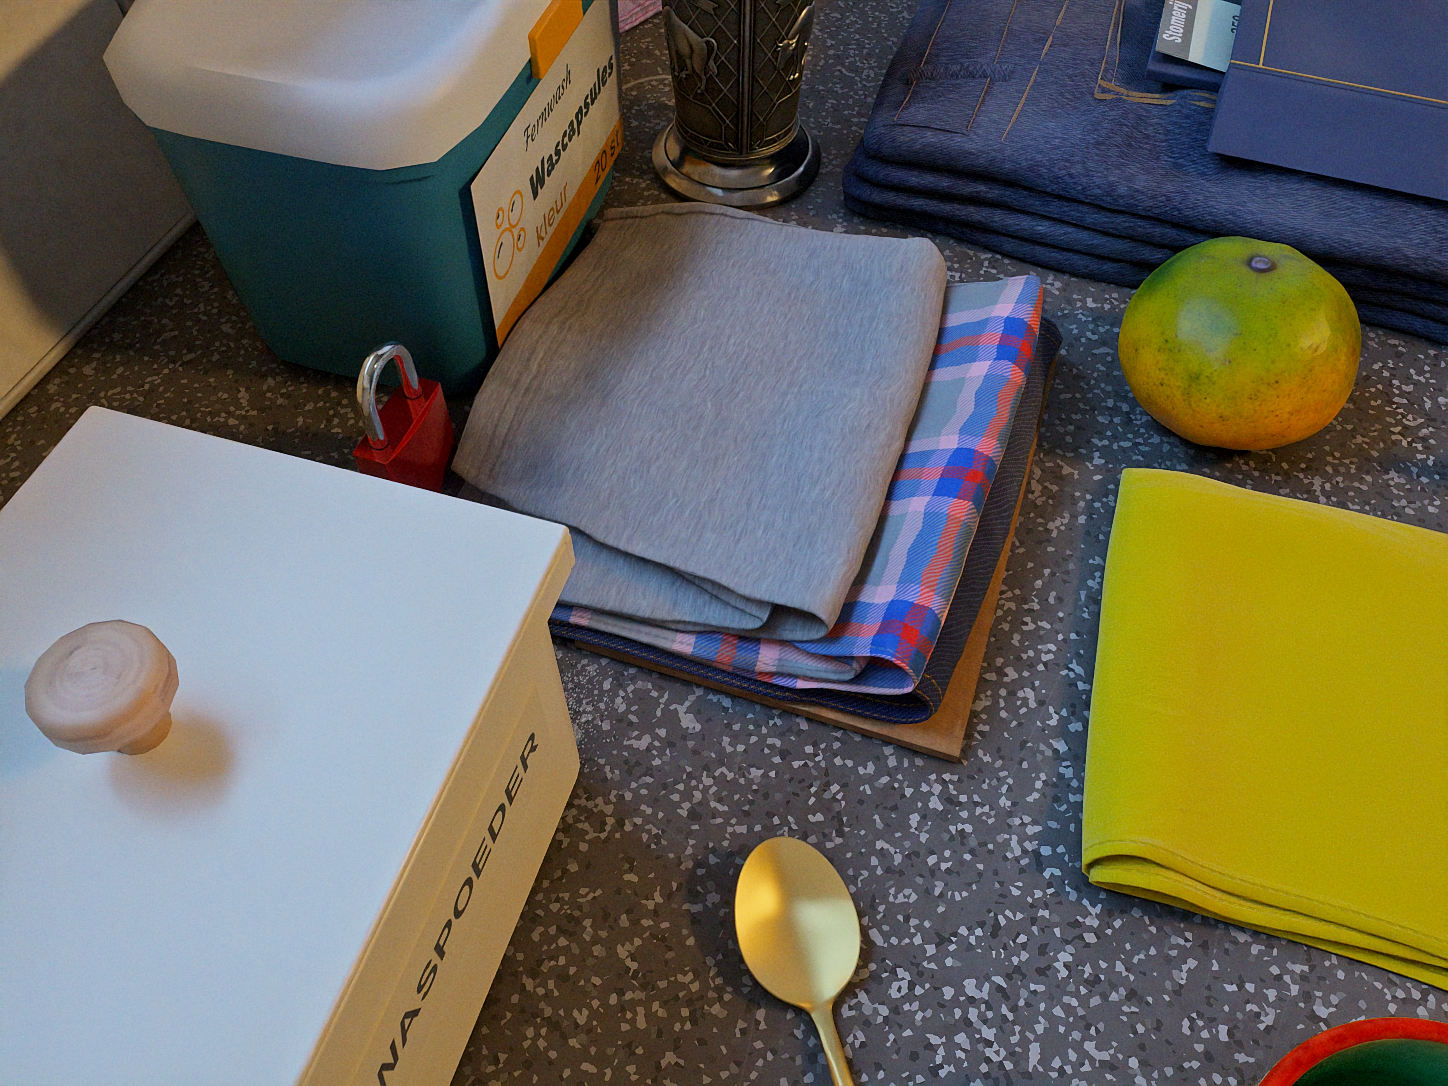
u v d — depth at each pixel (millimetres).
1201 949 322
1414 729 355
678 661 366
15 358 433
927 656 339
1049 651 378
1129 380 419
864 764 354
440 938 260
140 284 479
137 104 354
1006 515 386
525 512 390
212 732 235
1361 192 447
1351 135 446
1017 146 465
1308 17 481
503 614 252
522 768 289
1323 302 382
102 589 256
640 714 364
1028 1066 304
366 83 336
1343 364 385
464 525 266
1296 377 381
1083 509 412
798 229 447
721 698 367
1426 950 314
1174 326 394
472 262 395
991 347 403
